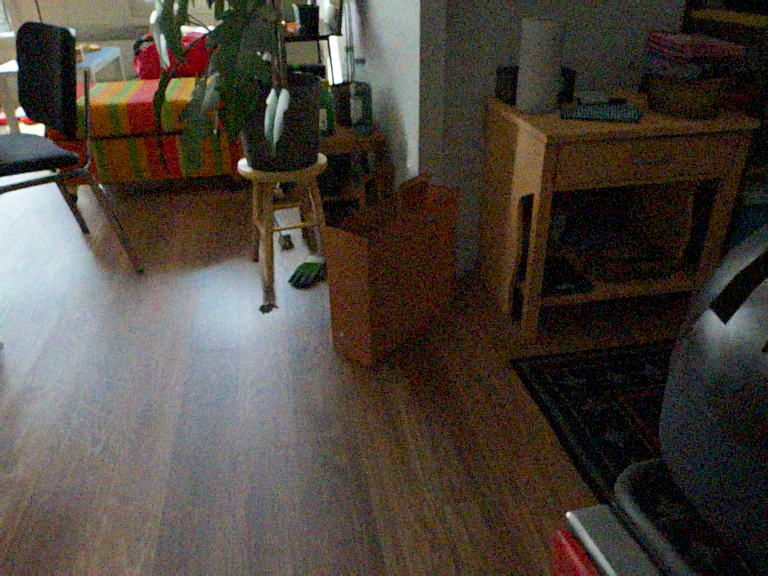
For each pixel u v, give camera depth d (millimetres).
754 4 1697
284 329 1901
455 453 1416
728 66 1521
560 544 318
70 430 1513
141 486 1347
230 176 3234
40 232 2620
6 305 2070
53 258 2389
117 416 1555
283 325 1921
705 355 289
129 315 1995
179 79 3216
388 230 1616
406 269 1742
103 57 4002
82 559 1186
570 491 1310
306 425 1511
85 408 1586
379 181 2444
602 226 2175
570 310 1965
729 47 1495
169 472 1382
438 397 1595
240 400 1601
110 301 2079
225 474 1373
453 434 1472
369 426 1503
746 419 263
